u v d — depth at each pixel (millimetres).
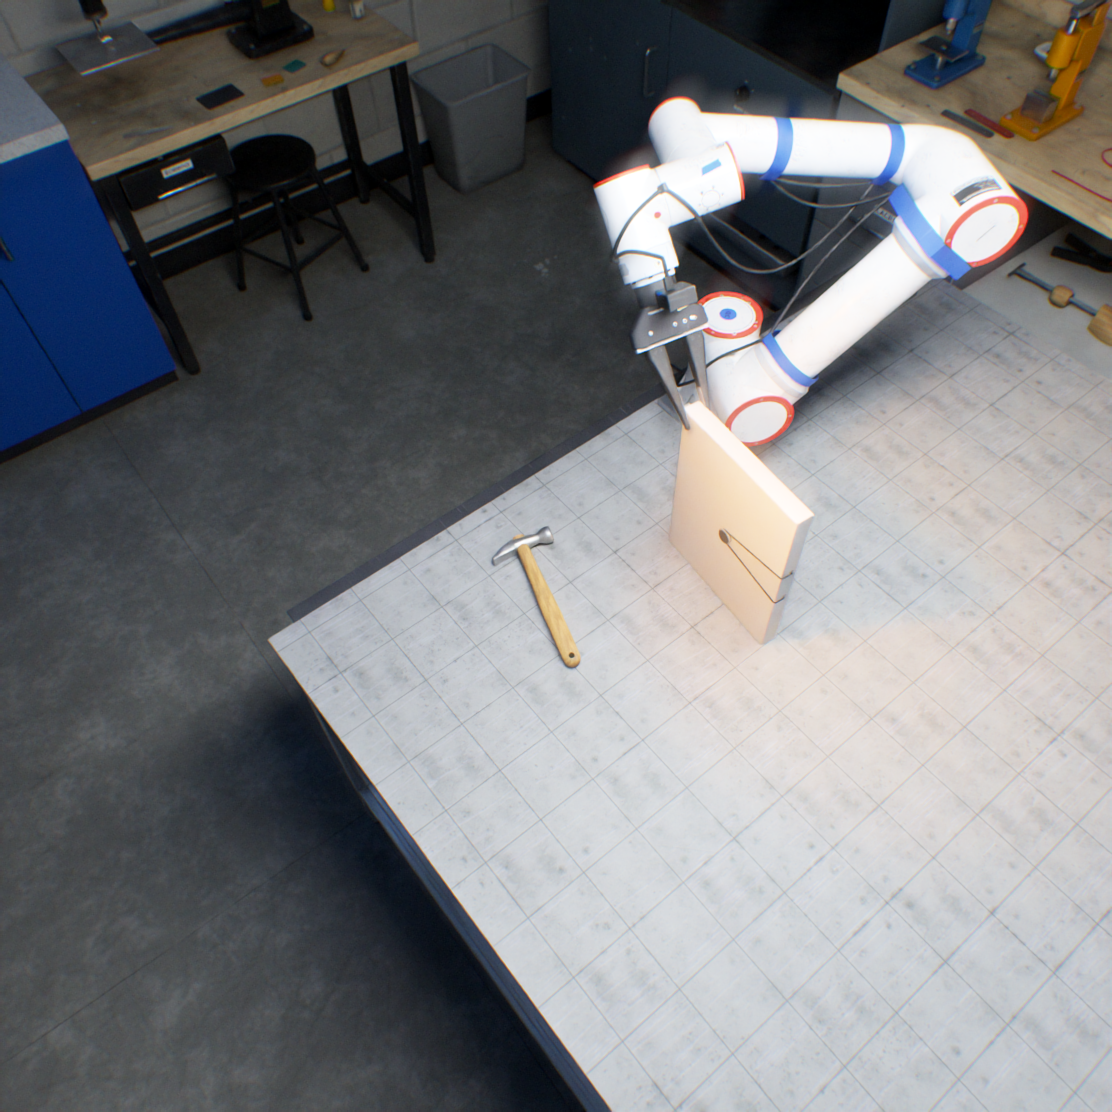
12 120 2263
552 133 3800
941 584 1584
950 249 1350
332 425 2906
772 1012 1214
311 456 2835
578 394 2964
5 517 2721
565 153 3557
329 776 2255
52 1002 1979
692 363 1366
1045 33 2416
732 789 1386
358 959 2018
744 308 1645
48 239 2428
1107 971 1236
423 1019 1949
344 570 2595
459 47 3439
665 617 1556
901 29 2416
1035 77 2297
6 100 2315
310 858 2143
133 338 2758
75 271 2525
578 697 1475
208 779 2255
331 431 2892
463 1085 1879
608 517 1676
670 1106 1156
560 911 1291
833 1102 1156
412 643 1535
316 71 2638
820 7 2677
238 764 2276
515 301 3221
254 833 2178
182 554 2636
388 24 2784
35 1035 1944
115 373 2796
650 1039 1199
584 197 3551
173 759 2286
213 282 3304
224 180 3216
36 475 2810
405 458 2824
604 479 1726
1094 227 2012
